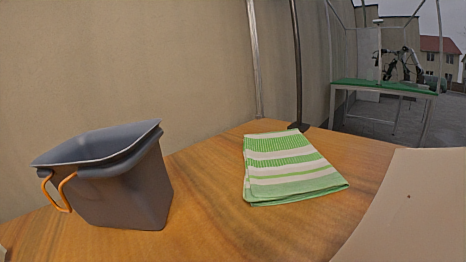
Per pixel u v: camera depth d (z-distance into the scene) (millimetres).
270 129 470
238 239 142
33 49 99
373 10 2841
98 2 182
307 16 872
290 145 331
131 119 321
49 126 164
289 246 125
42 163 83
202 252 126
